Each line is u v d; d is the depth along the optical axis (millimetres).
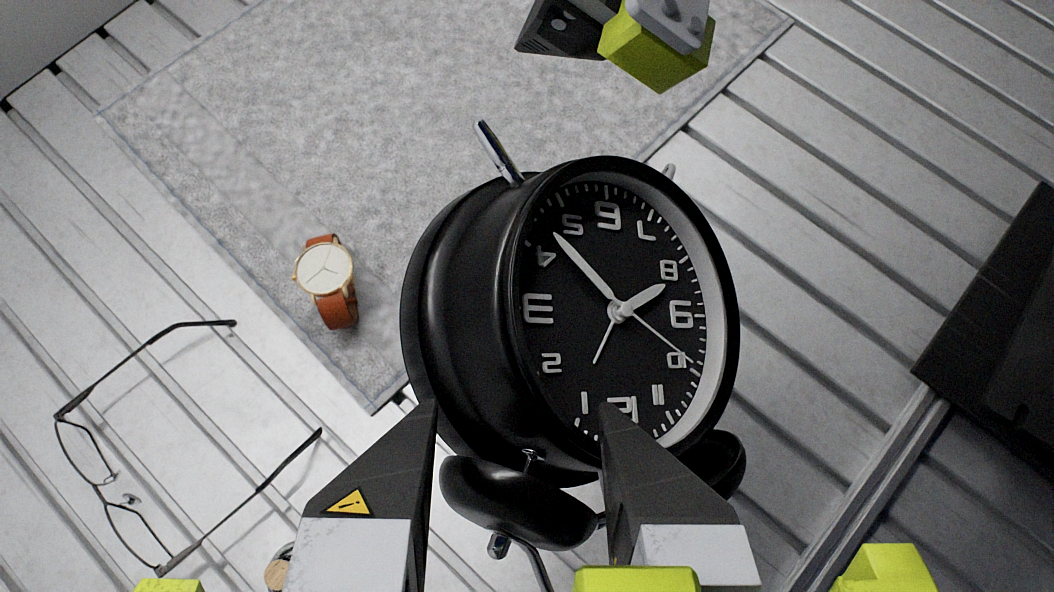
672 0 209
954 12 622
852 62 600
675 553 140
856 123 576
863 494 447
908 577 133
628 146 564
